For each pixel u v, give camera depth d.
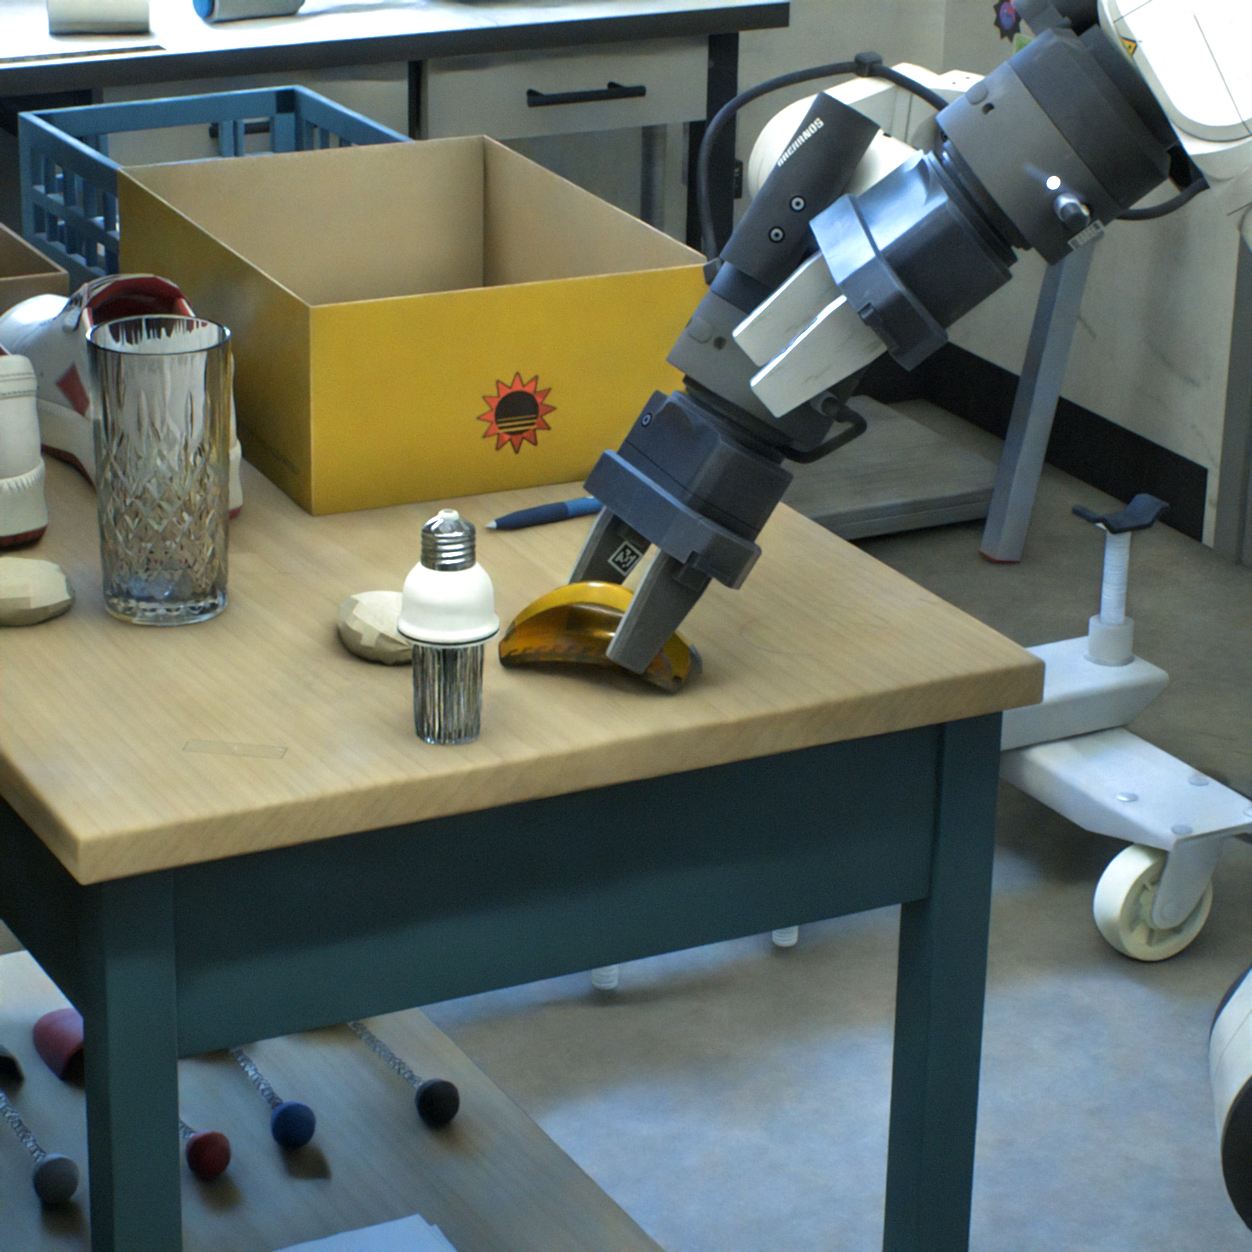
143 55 3.612
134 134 3.667
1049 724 3.575
